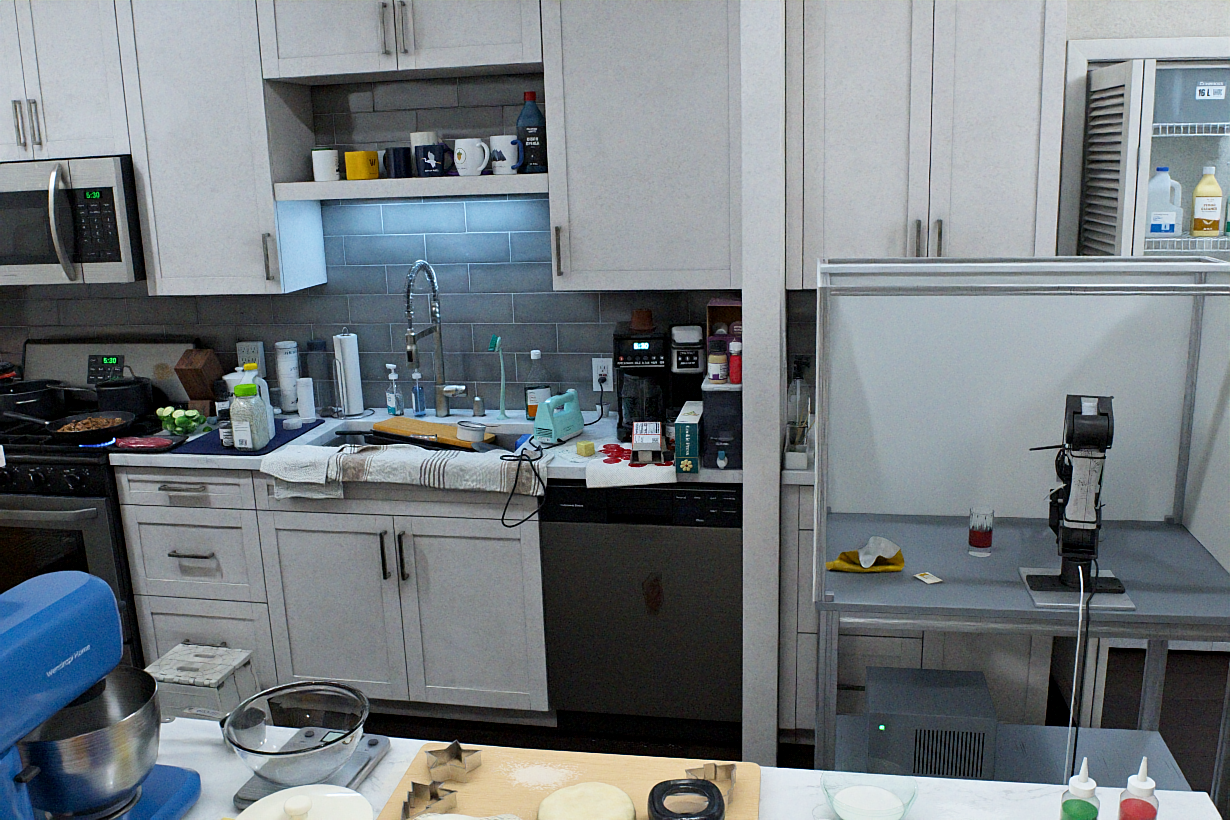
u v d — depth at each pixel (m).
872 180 2.980
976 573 2.398
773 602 2.926
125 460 3.291
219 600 3.372
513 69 3.262
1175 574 2.343
